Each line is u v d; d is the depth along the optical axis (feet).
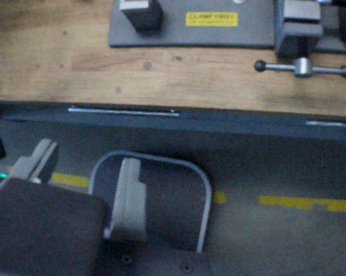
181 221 3.389
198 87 1.349
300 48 1.013
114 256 0.295
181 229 3.378
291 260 3.790
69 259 0.196
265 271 3.849
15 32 1.632
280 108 1.258
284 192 3.931
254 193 4.021
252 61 1.308
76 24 1.536
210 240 4.073
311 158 3.901
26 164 0.455
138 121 3.818
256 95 1.288
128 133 4.522
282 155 3.996
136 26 1.356
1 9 1.687
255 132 3.485
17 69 1.592
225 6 1.325
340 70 0.970
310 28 0.985
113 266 0.282
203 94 1.340
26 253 0.188
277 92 1.269
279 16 1.094
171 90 1.375
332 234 3.707
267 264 3.856
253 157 4.082
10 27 1.647
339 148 3.826
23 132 4.958
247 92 1.298
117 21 1.437
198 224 3.343
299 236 3.809
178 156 4.316
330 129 3.288
